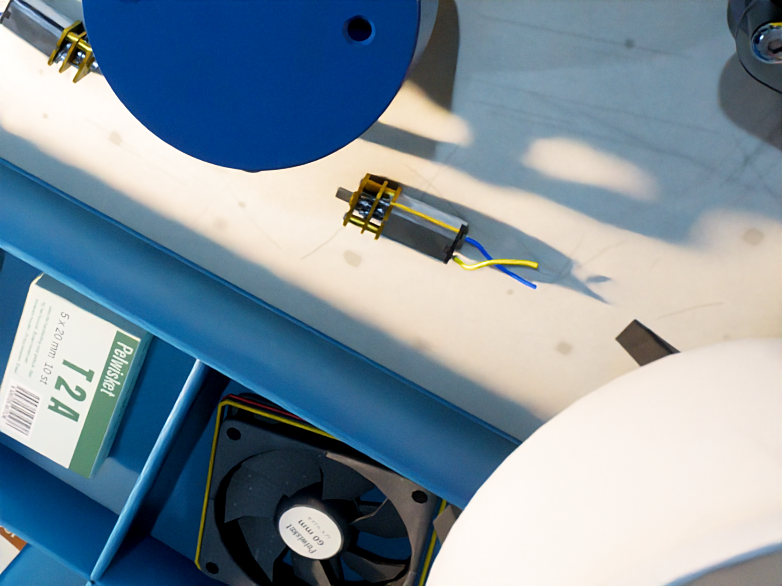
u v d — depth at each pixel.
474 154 0.277
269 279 0.317
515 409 0.300
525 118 0.268
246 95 0.235
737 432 0.120
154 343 0.339
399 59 0.217
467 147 0.277
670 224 0.263
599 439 0.132
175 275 0.317
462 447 0.292
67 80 0.320
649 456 0.124
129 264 0.315
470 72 0.270
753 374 0.128
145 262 0.318
